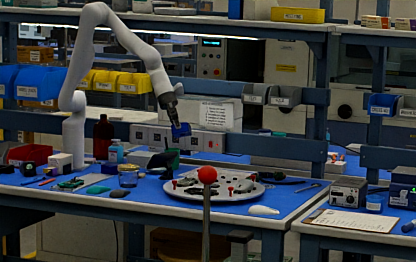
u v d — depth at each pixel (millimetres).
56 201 3296
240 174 3743
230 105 3795
